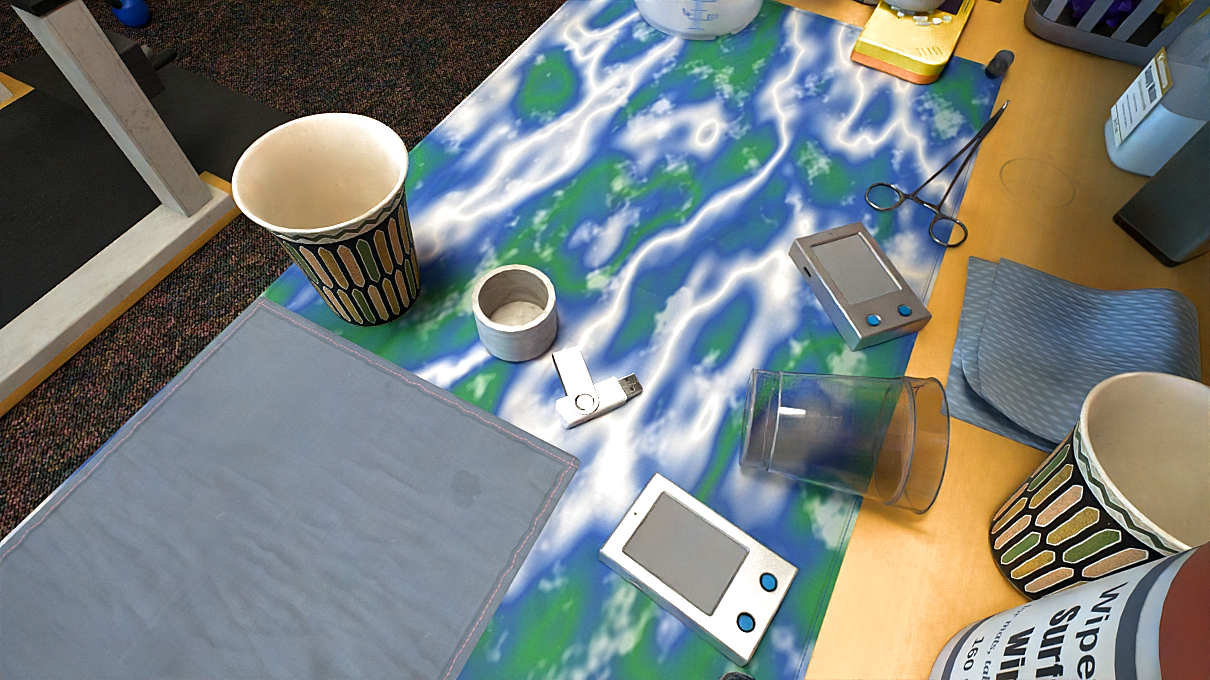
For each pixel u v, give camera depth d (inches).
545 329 15.34
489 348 15.82
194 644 12.45
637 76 22.28
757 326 16.76
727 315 16.93
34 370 54.18
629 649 12.59
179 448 14.58
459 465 14.50
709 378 15.90
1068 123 21.47
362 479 14.28
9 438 52.62
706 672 12.41
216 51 80.70
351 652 12.43
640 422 15.22
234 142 70.57
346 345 16.14
